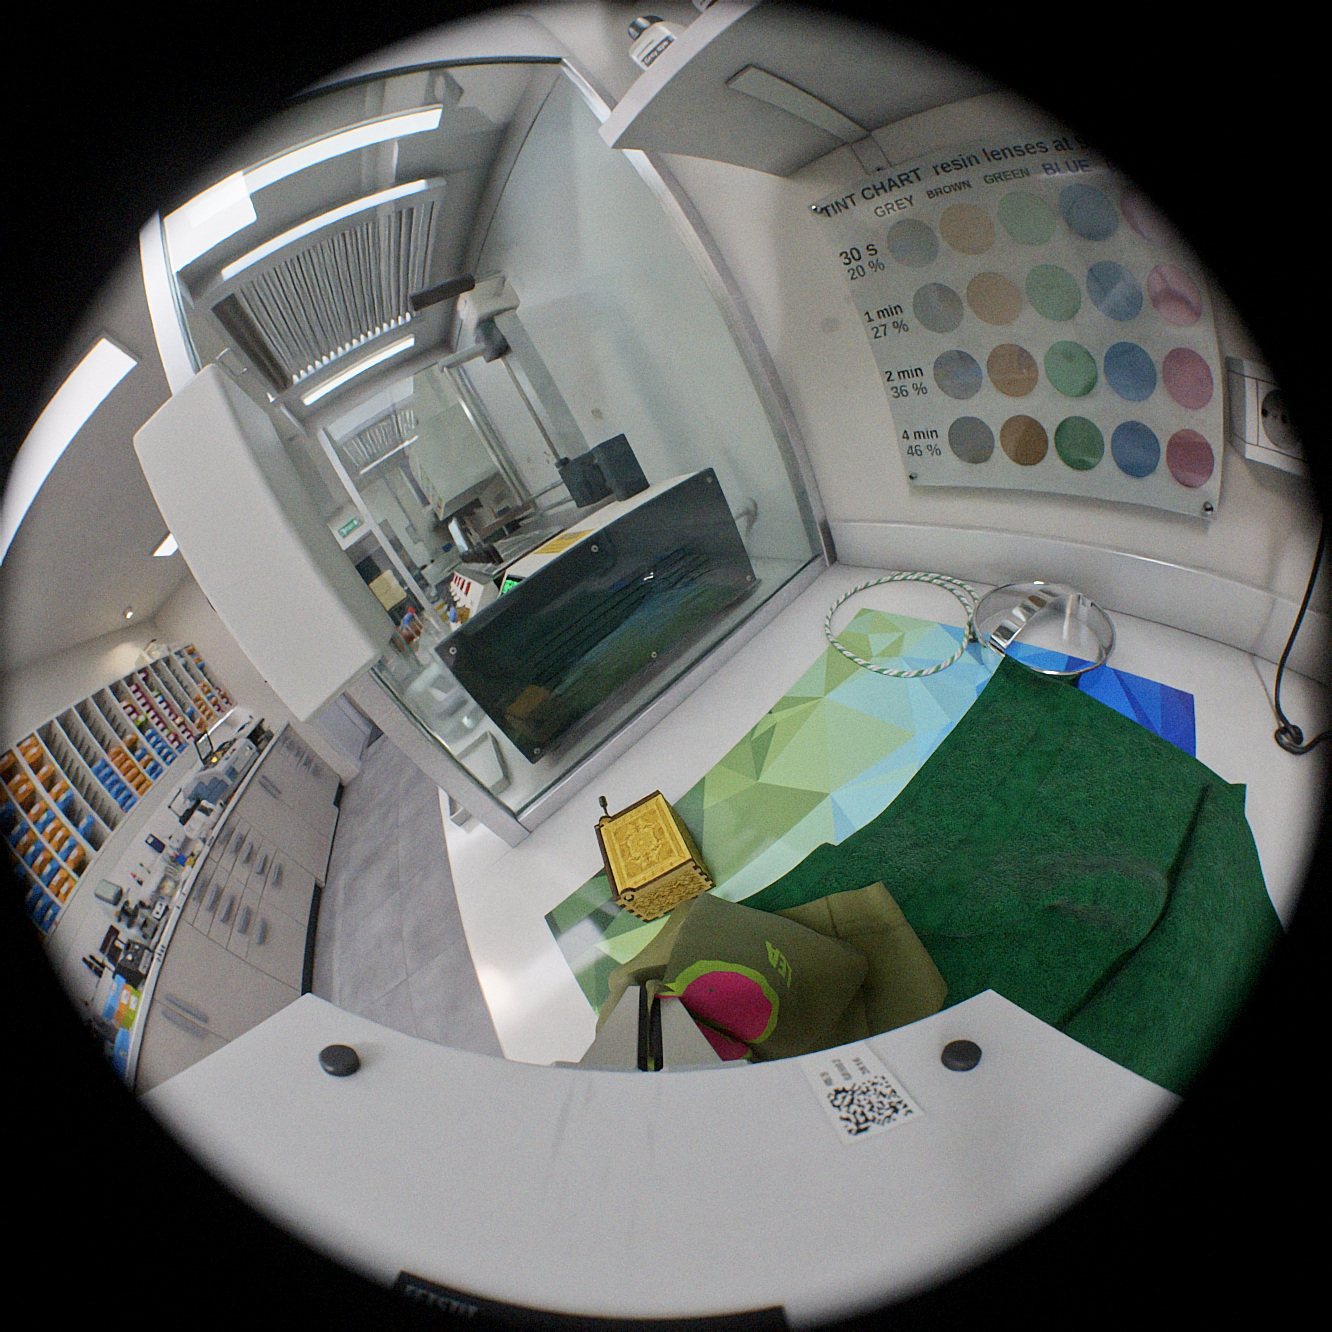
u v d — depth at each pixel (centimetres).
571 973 20.7
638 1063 5.6
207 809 126.1
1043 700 19.1
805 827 22.9
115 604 92.7
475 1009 95.1
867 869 17.0
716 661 40.4
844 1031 11.3
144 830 84.5
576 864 28.4
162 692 136.6
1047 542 22.9
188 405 6.3
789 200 17.8
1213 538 8.4
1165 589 14.0
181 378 7.9
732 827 25.4
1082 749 15.2
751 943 11.6
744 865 22.7
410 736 25.3
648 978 11.8
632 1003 7.6
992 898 12.0
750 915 13.8
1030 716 19.1
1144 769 11.2
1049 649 22.0
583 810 33.0
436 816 200.2
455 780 28.1
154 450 5.8
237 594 10.8
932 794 19.7
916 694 26.4
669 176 20.3
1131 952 5.9
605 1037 6.1
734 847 24.1
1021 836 14.5
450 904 141.0
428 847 179.7
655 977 12.0
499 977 21.8
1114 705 15.4
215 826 121.6
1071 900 9.0
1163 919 5.1
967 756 20.1
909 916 13.7
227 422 8.1
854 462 36.6
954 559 32.7
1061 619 23.0
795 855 21.7
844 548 44.3
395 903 152.5
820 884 17.3
